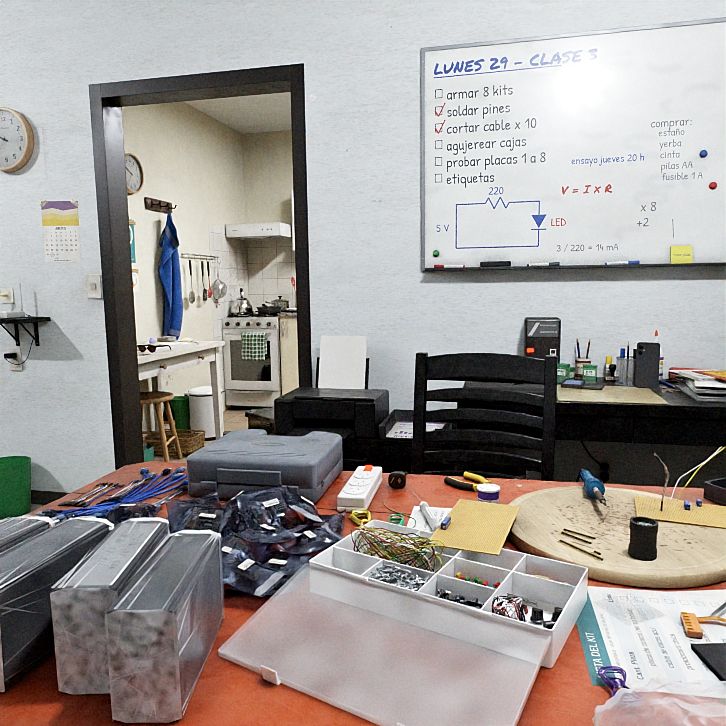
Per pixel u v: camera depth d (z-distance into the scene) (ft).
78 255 9.883
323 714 1.896
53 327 10.173
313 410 7.946
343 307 8.998
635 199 7.883
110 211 9.681
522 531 3.118
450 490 3.927
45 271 10.065
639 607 2.485
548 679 2.048
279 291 19.722
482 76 8.104
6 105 9.821
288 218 19.348
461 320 8.633
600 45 7.739
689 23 7.477
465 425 6.869
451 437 6.356
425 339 8.785
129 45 9.213
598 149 7.903
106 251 9.748
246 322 17.895
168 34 9.052
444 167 8.369
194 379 16.682
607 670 2.023
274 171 19.248
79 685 1.996
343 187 8.763
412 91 8.372
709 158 7.631
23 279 10.181
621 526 3.151
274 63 8.751
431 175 8.422
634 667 2.101
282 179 19.224
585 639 2.271
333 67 8.571
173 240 14.801
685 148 7.676
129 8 9.135
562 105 7.931
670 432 6.406
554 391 6.006
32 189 9.917
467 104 8.193
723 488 3.588
